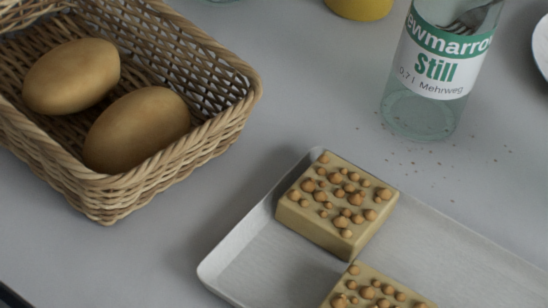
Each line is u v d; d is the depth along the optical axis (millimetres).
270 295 879
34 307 844
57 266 872
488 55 1131
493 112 1072
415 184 991
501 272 931
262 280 888
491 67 1118
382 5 1125
